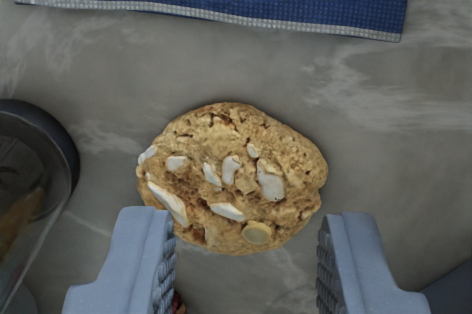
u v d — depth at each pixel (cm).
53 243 27.4
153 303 11.8
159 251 12.9
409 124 22.4
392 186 23.8
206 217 24.2
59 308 29.5
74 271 28.1
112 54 22.6
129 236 13.3
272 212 23.8
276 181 23.0
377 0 19.6
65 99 23.7
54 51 22.8
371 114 22.4
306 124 23.0
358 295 11.6
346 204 24.5
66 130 24.3
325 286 14.1
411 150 22.9
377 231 13.8
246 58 22.0
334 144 23.2
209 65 22.3
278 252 26.0
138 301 11.4
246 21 20.4
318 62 21.7
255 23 20.4
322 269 14.2
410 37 20.8
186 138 23.0
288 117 22.9
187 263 27.0
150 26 21.9
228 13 20.4
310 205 23.8
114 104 23.6
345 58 21.5
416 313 11.1
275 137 22.5
